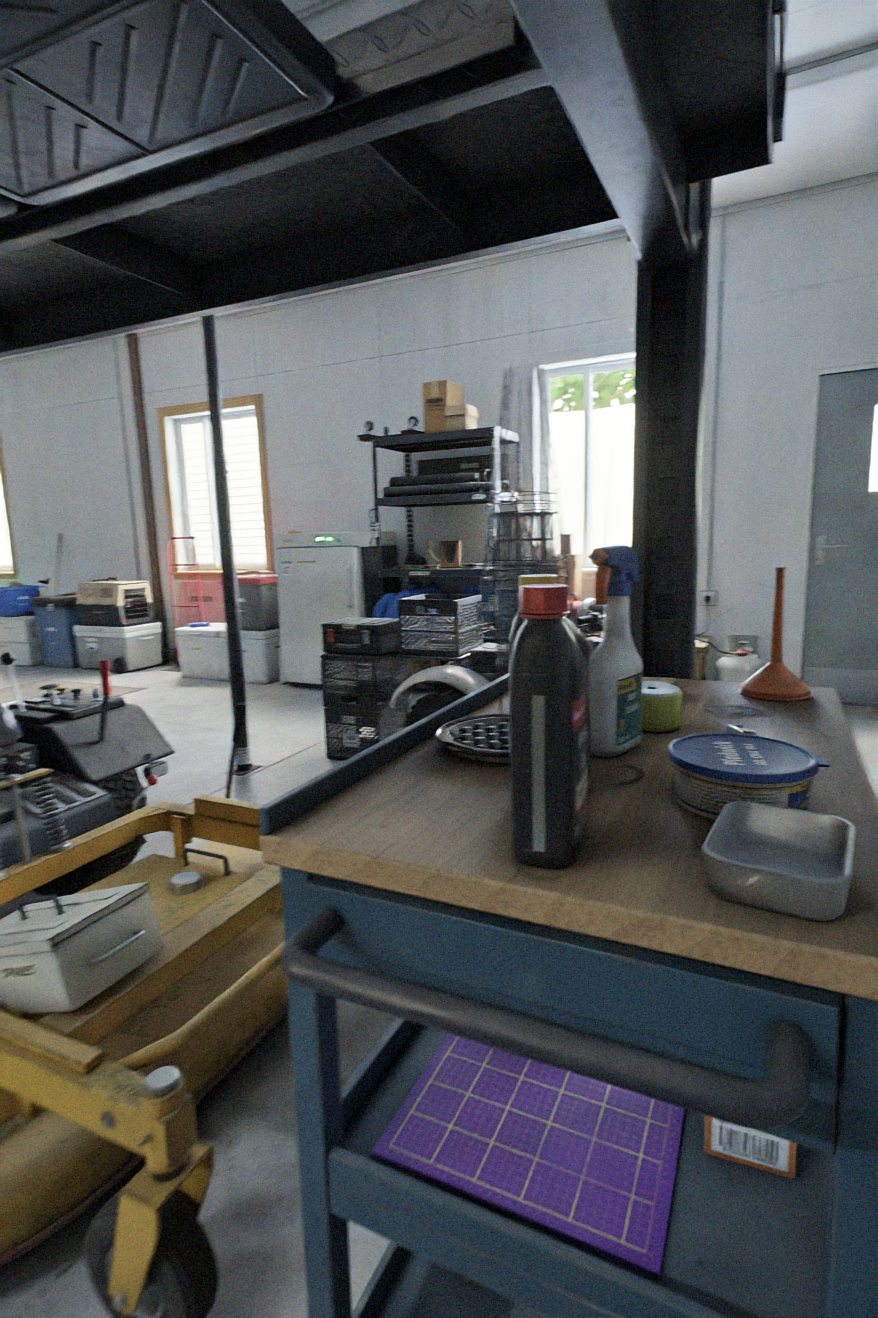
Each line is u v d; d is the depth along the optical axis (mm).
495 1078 861
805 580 4400
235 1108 1425
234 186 1295
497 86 855
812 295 4164
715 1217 688
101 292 1796
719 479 4531
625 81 815
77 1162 1132
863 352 4100
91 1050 1036
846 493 4247
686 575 1456
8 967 1171
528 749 575
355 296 5444
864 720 4099
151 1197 931
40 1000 1146
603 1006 549
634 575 903
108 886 1776
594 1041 473
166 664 6702
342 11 2561
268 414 5971
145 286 1731
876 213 3978
